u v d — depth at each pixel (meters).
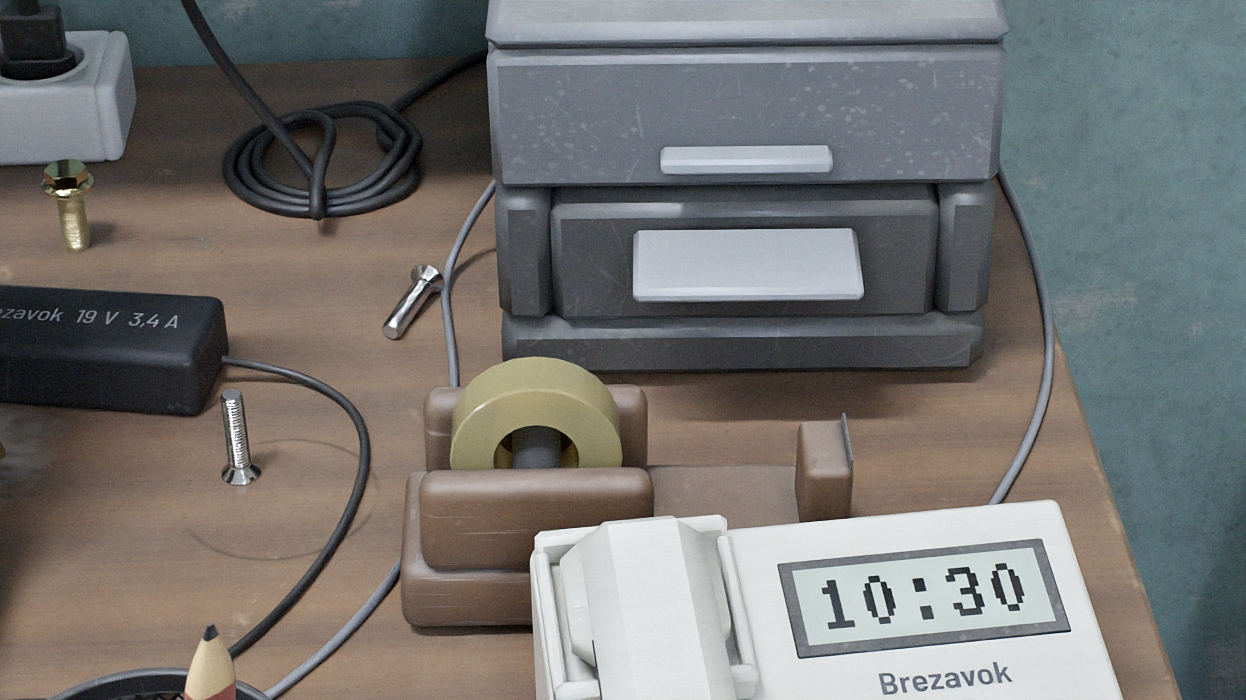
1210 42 1.195
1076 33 1.189
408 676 0.811
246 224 1.045
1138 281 1.269
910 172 0.887
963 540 0.762
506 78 0.867
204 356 0.927
